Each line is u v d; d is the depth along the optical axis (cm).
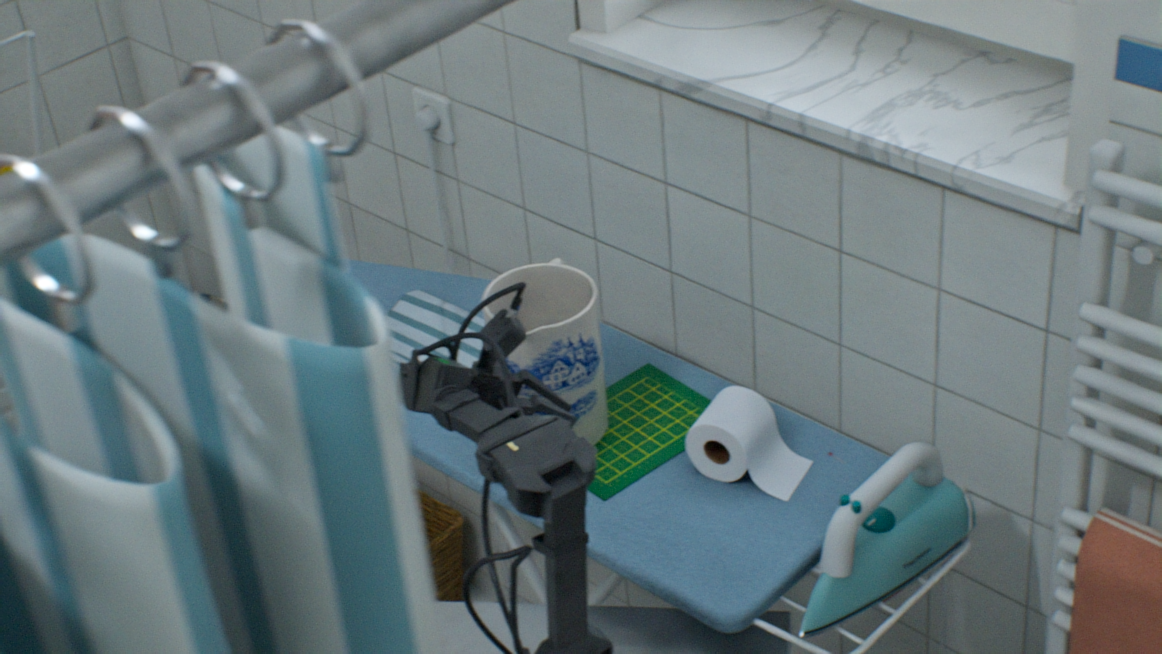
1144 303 205.3
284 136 69.7
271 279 64.7
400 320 268.3
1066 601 222.0
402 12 63.9
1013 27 223.4
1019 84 226.0
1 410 349.1
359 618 64.3
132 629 56.5
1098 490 223.7
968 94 225.1
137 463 59.1
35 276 58.6
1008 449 230.9
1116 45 193.0
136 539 53.7
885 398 242.2
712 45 242.1
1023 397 224.8
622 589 311.8
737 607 214.4
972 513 222.2
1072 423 208.9
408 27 64.0
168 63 334.8
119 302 65.0
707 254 253.7
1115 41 192.8
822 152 228.7
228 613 72.8
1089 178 191.1
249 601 70.1
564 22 251.5
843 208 230.8
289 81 60.8
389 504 60.6
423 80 281.5
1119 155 188.7
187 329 62.1
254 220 62.9
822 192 232.0
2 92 325.7
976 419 232.3
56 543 56.8
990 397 228.7
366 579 62.9
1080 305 199.9
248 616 71.1
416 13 64.2
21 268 66.4
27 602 65.3
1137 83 192.3
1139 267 203.4
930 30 238.6
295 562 64.5
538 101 263.9
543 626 228.1
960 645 255.9
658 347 271.9
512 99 268.0
